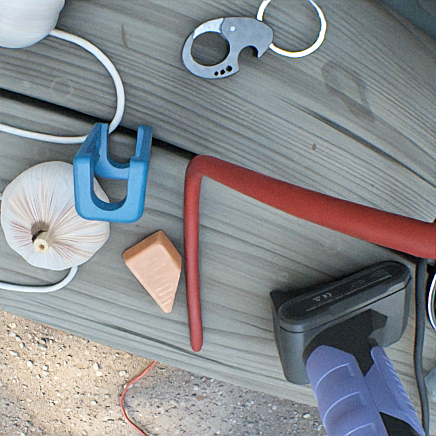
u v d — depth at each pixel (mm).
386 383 175
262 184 117
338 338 212
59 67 201
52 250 208
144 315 274
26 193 198
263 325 272
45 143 222
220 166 140
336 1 169
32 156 226
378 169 213
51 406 1502
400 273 225
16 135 220
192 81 200
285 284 256
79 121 217
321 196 100
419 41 172
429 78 181
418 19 142
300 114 203
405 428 152
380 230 85
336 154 212
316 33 180
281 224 236
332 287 236
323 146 211
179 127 213
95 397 1455
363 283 230
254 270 252
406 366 284
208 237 244
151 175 228
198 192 209
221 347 284
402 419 157
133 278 261
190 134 215
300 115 204
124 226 244
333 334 216
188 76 199
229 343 281
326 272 249
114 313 275
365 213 88
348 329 215
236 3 177
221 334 278
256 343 280
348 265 245
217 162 144
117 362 1365
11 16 147
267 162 219
